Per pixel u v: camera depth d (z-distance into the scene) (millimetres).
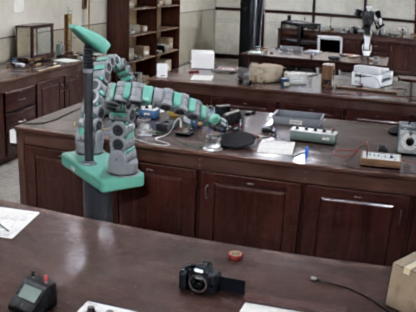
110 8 9453
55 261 2137
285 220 3474
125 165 3177
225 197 3589
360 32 12835
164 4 10957
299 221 3465
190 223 3710
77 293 1914
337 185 3333
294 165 3388
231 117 4156
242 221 3576
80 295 1902
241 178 3529
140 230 2444
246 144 3649
